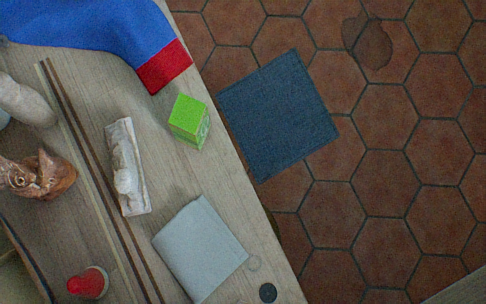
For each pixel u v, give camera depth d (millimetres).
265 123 1753
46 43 898
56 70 896
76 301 850
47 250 860
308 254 1702
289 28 1794
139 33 901
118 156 780
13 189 813
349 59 1781
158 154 879
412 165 1738
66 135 881
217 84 1770
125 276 853
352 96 1765
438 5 1804
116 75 896
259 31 1795
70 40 900
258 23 1797
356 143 1746
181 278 838
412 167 1739
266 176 1731
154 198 870
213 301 850
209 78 1773
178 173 875
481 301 1434
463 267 1700
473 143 1747
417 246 1708
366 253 1702
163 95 892
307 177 1732
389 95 1765
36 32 901
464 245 1709
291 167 1736
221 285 853
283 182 1730
